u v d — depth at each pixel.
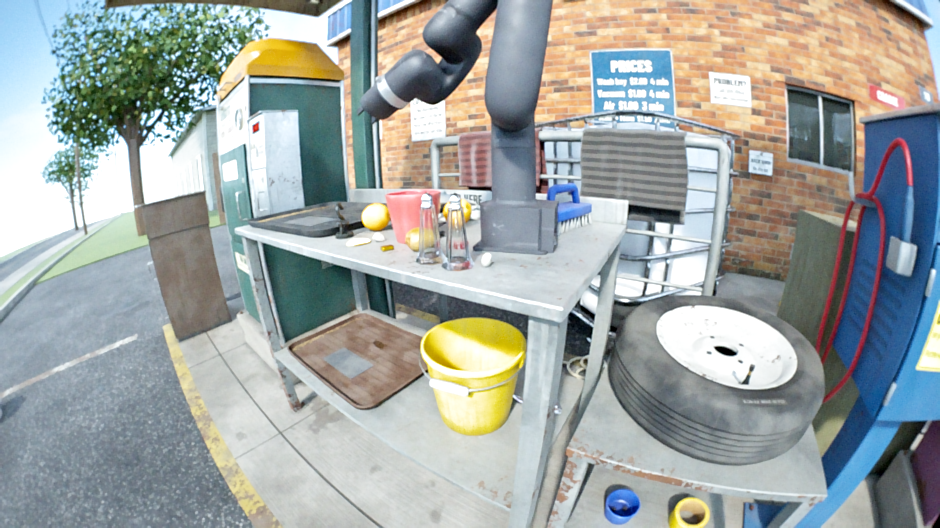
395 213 0.600
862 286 0.302
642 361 0.477
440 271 0.469
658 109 2.544
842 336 0.354
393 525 0.726
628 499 0.611
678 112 2.441
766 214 2.157
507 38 0.382
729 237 2.442
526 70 0.394
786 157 1.894
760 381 0.388
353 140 1.285
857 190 1.420
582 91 2.925
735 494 0.290
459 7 0.457
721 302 0.634
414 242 0.545
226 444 0.928
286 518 0.690
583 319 1.696
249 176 1.126
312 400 1.260
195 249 1.667
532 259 0.508
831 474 0.279
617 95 2.734
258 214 1.157
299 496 0.782
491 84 0.414
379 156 1.324
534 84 0.405
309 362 1.030
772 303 1.795
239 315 1.618
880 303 0.232
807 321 0.609
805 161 1.798
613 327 1.619
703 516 0.478
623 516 0.578
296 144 1.112
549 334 0.381
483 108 3.620
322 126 1.372
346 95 4.930
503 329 0.838
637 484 0.666
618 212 0.753
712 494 0.552
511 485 0.585
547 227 0.524
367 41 1.138
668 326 0.601
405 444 0.710
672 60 2.302
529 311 0.366
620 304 1.466
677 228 1.393
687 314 0.632
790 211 1.987
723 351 0.615
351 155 5.202
